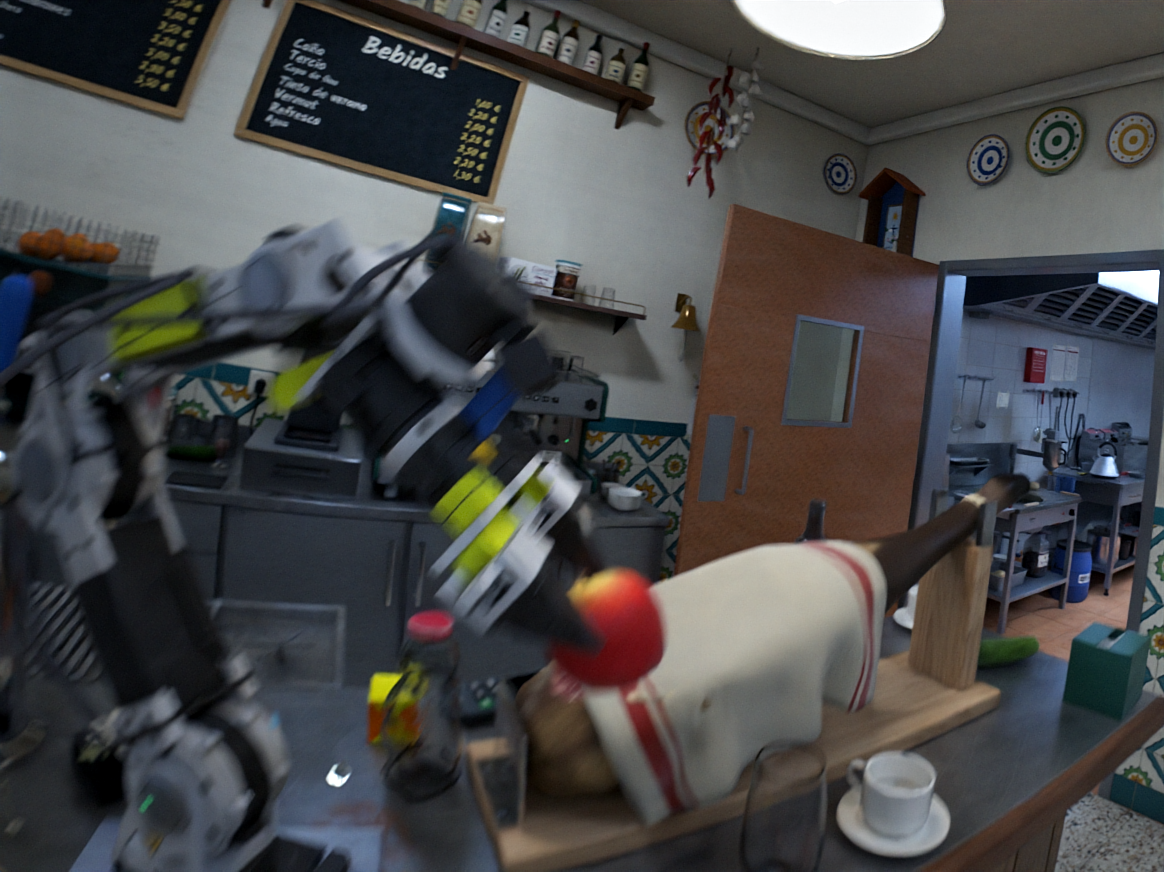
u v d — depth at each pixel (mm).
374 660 1363
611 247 2658
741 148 3180
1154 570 1972
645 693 490
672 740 468
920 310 2942
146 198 1426
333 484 1415
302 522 1310
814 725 550
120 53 1362
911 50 923
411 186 2088
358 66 1954
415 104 2105
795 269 2470
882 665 876
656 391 2736
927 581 911
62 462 225
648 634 318
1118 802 1744
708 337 2196
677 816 468
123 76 1371
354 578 1378
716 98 2780
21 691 250
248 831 219
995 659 942
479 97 2286
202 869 187
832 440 2513
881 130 3634
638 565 2007
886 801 507
